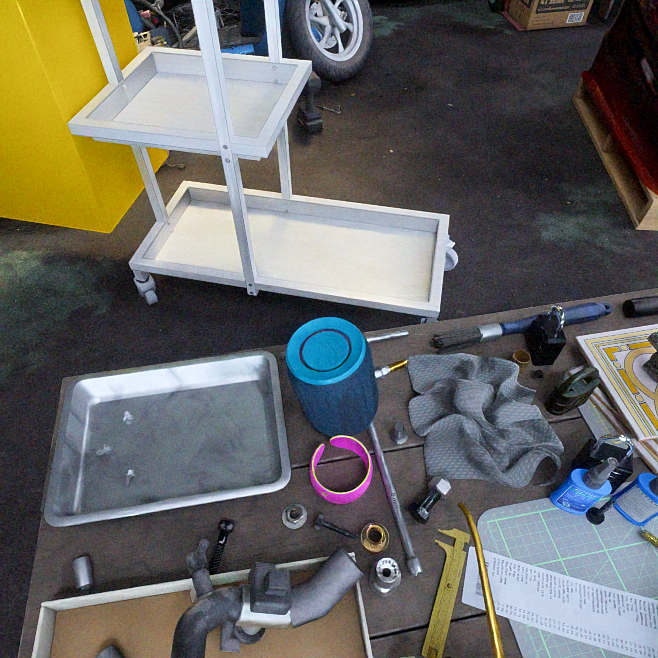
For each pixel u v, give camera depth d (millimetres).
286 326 1415
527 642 464
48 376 1317
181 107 1141
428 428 585
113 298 1489
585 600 485
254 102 1152
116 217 1269
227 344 1377
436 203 1758
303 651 460
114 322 1431
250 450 585
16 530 1070
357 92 2268
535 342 653
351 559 483
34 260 1595
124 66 1186
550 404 606
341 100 2223
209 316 1441
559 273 1537
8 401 1270
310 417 561
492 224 1684
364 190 1809
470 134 2038
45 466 1160
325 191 1807
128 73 1143
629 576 498
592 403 621
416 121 2105
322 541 524
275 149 1982
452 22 2757
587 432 600
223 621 421
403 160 1926
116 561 514
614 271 1540
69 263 1585
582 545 517
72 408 590
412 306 1211
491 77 2347
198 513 544
